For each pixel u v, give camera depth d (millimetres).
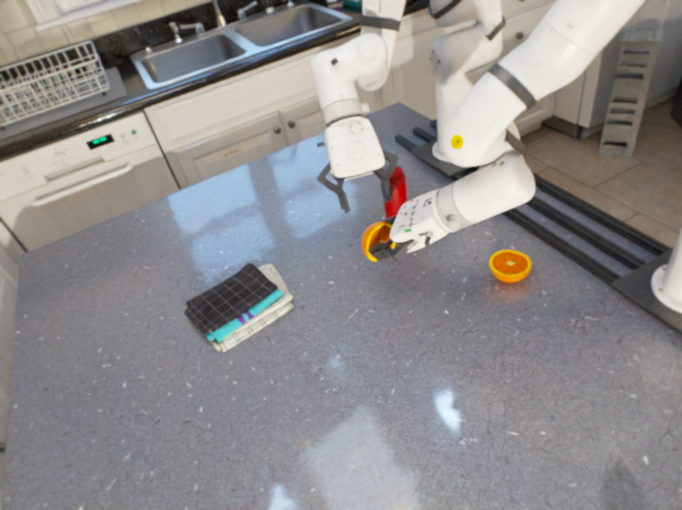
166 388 929
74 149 1639
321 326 975
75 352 1048
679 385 749
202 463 798
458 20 1094
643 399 743
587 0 571
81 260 1310
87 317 1128
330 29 1834
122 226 1403
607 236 1016
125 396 933
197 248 1253
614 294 901
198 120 1773
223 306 1023
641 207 2105
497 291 959
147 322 1078
